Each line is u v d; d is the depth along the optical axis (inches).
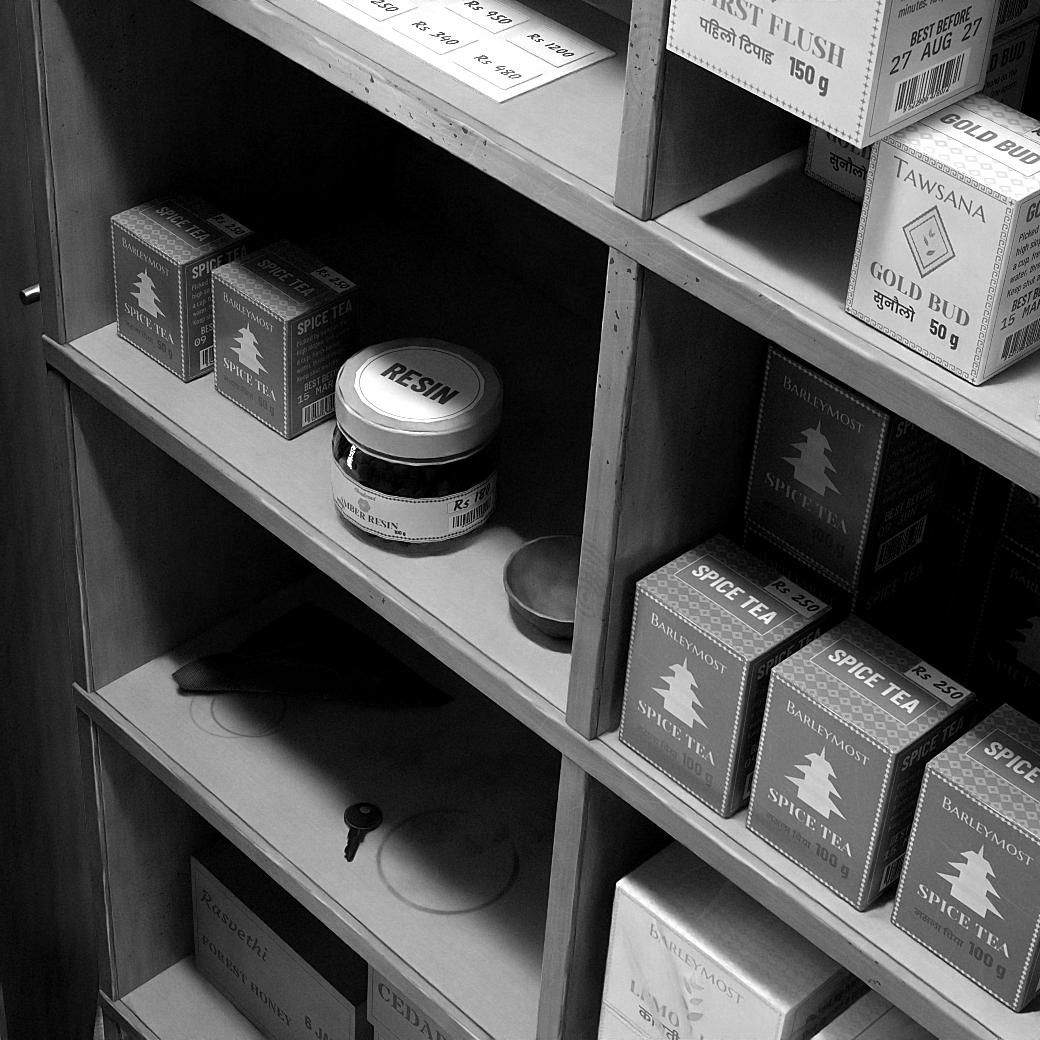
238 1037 69.23
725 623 42.42
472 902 57.16
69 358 54.79
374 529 49.45
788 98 34.48
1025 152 34.11
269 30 43.52
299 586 65.98
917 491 42.89
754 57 34.63
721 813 44.19
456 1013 54.45
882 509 42.26
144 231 53.06
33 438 69.46
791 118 39.86
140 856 67.27
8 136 63.67
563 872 48.32
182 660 63.33
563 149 40.00
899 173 34.49
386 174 60.28
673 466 42.76
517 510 51.19
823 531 43.18
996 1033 40.61
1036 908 39.40
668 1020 48.61
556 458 52.73
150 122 53.59
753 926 47.18
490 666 47.19
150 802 66.33
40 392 70.98
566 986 50.27
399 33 42.83
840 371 36.21
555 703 46.47
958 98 35.10
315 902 57.10
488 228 58.47
